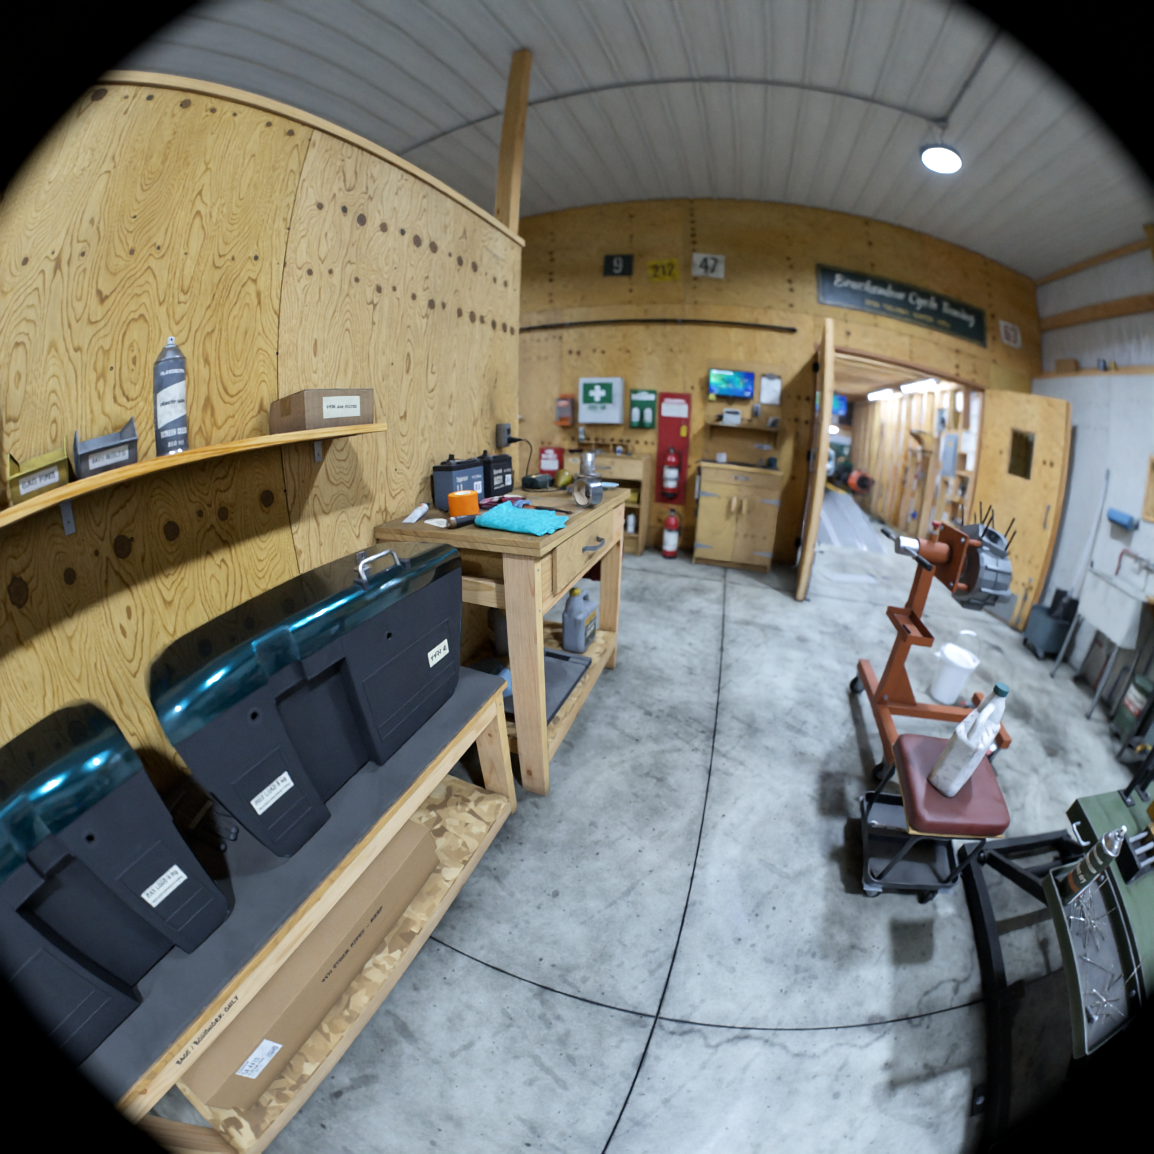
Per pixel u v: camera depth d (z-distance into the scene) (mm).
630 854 1054
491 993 624
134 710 434
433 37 573
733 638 2322
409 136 1503
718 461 3262
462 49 727
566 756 1461
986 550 968
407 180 759
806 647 2199
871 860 821
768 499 3139
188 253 337
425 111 1260
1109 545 1192
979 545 973
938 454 4224
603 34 684
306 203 525
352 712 644
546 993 637
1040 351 1743
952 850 722
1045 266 1101
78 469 237
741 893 888
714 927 797
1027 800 831
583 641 1740
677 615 2613
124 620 423
